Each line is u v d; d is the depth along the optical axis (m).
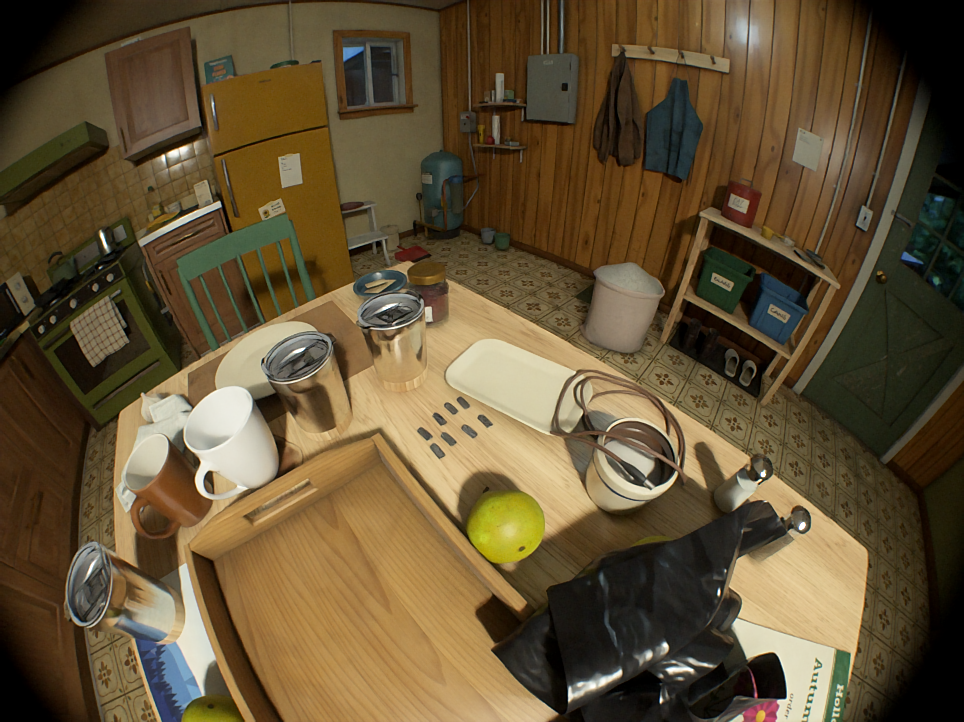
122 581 0.123
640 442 0.315
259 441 0.278
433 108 2.369
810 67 0.445
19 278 0.531
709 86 0.956
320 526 0.280
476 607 0.228
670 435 0.364
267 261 1.634
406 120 2.289
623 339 1.571
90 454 1.025
